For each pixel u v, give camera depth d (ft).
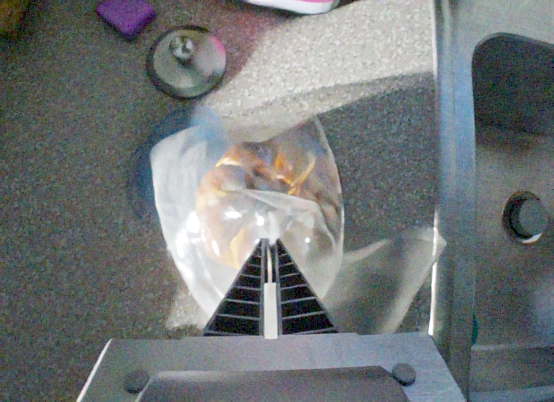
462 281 0.858
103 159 0.850
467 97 0.935
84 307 0.795
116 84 0.880
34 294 0.789
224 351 0.282
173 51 0.813
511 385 1.092
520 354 1.417
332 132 0.900
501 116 1.526
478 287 1.530
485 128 1.645
